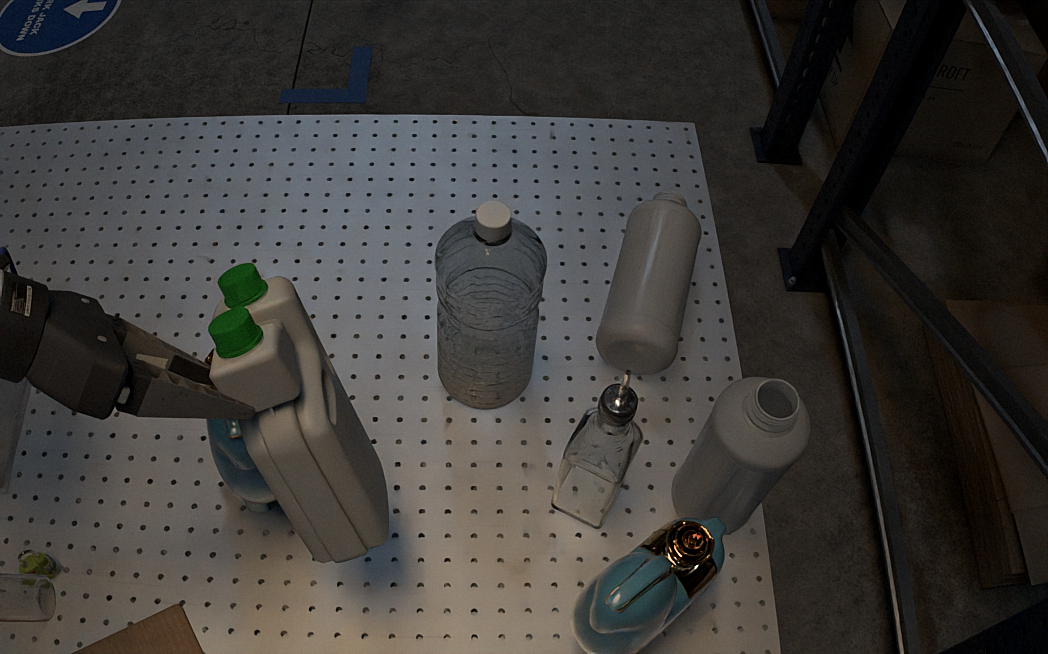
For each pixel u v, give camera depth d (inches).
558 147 44.30
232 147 43.47
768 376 72.40
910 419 70.81
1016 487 61.97
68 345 18.71
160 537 32.92
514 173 43.25
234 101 86.24
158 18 93.09
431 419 36.19
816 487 67.33
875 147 66.46
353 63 89.57
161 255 39.84
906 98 60.71
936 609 62.17
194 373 23.56
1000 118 80.94
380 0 95.35
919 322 76.03
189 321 38.06
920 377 73.00
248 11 93.84
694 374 37.83
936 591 62.94
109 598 31.75
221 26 92.40
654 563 25.13
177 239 40.35
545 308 39.24
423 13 94.35
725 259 78.49
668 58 92.32
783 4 95.61
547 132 44.82
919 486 67.61
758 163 84.92
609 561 33.39
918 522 65.96
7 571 31.63
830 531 65.43
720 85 90.55
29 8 94.39
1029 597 62.58
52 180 42.03
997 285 78.82
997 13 45.18
